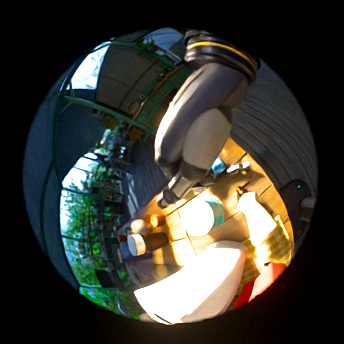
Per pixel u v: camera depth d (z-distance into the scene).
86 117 1.940
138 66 0.782
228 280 0.055
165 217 0.426
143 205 1.150
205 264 0.111
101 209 2.350
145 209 0.571
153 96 1.015
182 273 0.098
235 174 0.247
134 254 0.256
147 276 0.397
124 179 3.621
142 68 0.851
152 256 0.420
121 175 4.210
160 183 1.725
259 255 0.099
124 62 0.582
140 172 2.504
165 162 0.076
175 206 0.399
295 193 0.174
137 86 1.167
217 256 0.129
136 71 0.873
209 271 0.085
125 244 0.742
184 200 0.372
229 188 0.253
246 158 0.225
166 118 0.058
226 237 0.211
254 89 0.542
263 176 0.174
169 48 1.326
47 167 0.747
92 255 1.251
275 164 0.482
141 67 0.824
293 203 0.174
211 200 0.238
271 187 0.148
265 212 0.111
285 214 0.086
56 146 0.948
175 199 0.080
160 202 0.098
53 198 1.030
